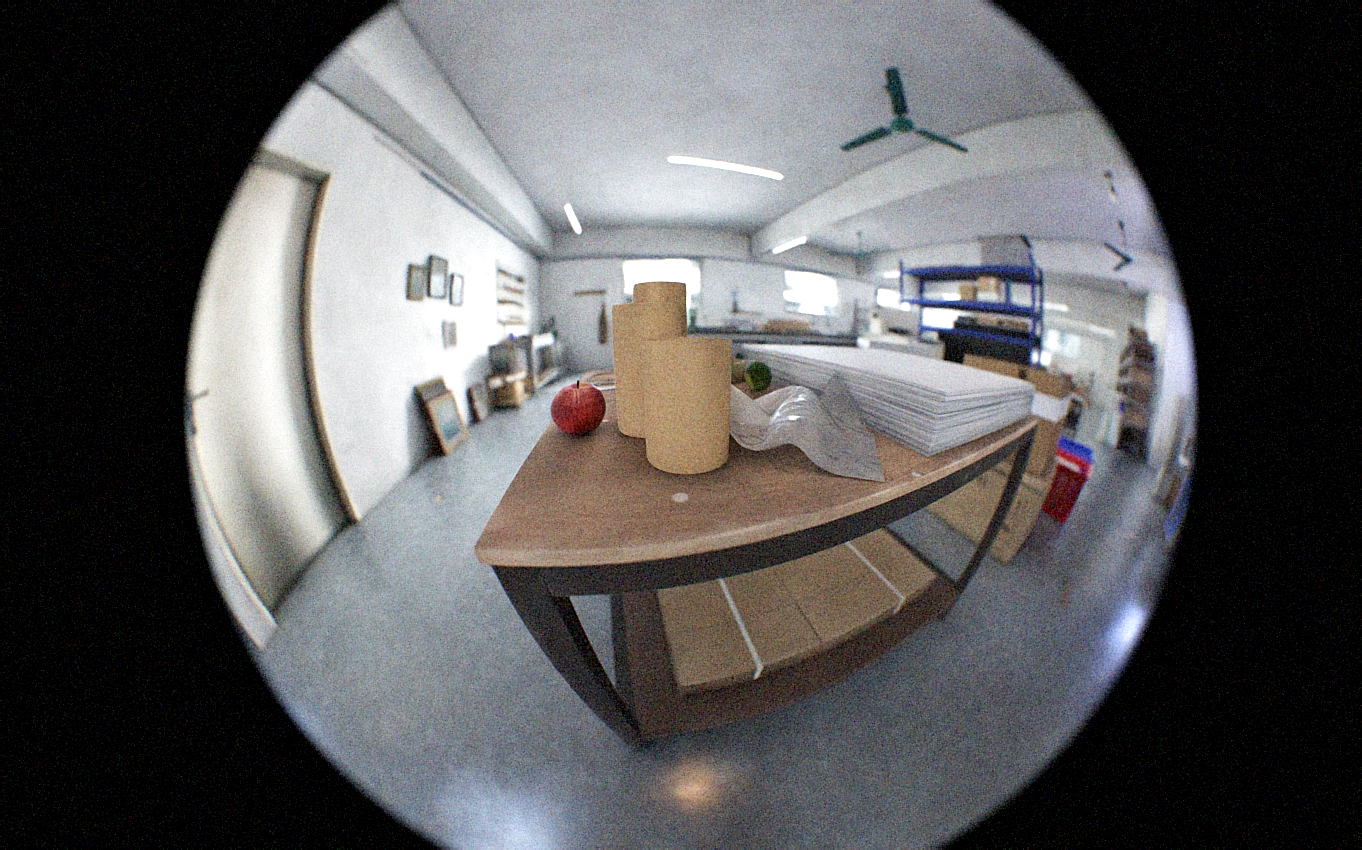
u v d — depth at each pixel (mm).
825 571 720
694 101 1708
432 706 285
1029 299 3823
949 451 280
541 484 241
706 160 2118
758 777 280
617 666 517
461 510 1256
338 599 396
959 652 441
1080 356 3814
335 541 657
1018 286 4077
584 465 281
